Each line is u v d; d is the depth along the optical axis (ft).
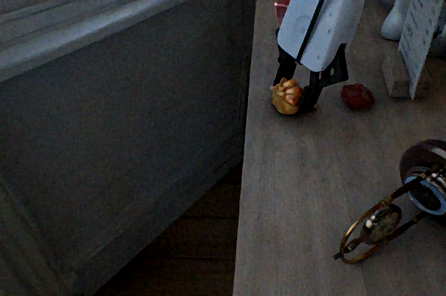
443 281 1.317
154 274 4.216
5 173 2.957
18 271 2.529
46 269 2.783
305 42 1.749
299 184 1.682
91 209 3.727
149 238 4.480
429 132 1.883
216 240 4.480
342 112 2.060
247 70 6.482
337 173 1.717
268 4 3.303
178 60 3.880
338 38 1.666
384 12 2.962
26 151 3.014
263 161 1.812
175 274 4.193
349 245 1.295
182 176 4.533
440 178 1.309
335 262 1.385
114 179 3.806
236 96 5.202
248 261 1.410
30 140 3.004
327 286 1.320
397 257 1.388
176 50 3.810
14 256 2.474
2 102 2.755
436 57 2.402
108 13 3.039
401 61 2.199
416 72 1.981
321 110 2.089
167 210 4.547
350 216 1.533
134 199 4.139
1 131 2.823
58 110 3.082
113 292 4.104
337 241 1.450
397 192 1.248
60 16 2.840
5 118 2.809
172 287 4.083
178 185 4.531
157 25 3.521
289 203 1.604
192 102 4.283
